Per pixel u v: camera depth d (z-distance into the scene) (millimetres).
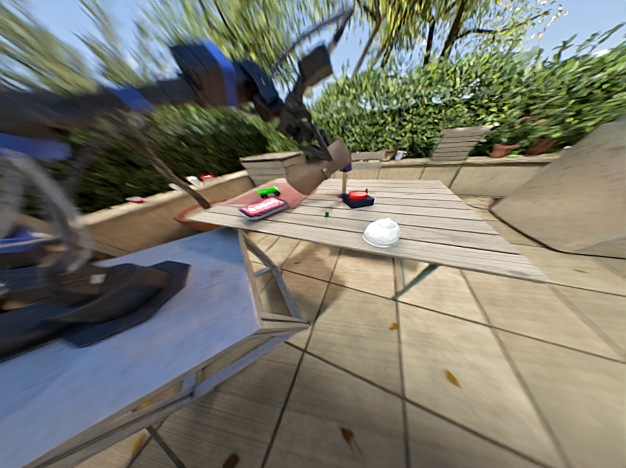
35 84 445
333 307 733
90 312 222
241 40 1957
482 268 217
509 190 1573
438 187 517
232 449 415
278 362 569
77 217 153
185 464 401
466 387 476
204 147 1777
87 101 144
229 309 256
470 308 678
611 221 709
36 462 155
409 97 1444
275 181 800
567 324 596
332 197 519
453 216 346
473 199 1632
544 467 358
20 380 196
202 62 163
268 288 861
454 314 662
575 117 1287
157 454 418
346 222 363
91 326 244
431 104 1481
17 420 165
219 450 415
